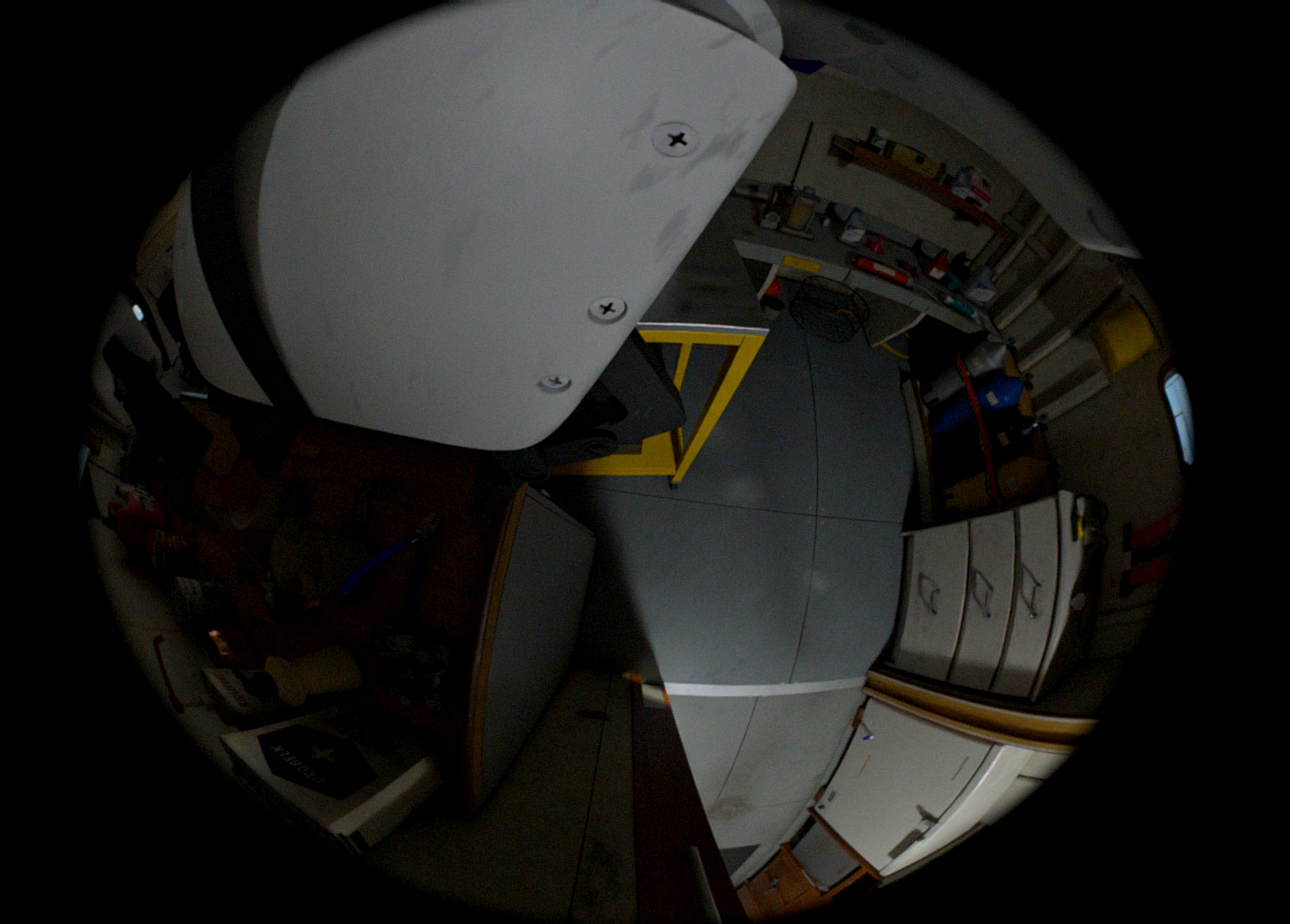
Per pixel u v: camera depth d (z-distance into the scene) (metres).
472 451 0.367
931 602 0.853
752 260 1.511
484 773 0.241
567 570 0.724
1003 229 0.589
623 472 1.114
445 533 0.331
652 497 1.291
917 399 1.375
